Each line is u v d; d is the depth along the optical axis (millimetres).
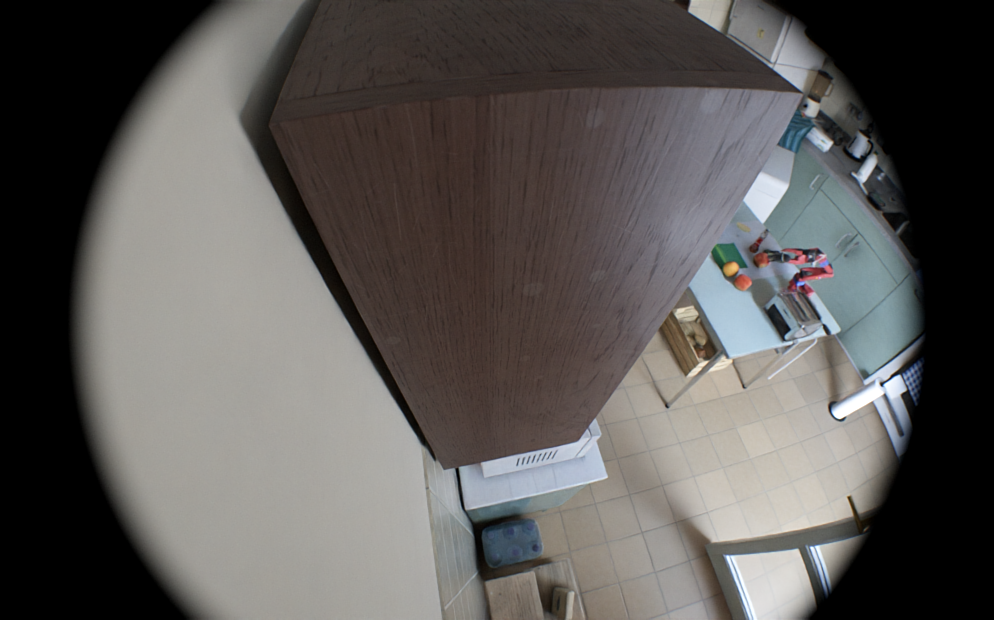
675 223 227
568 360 366
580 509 1925
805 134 2391
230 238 125
